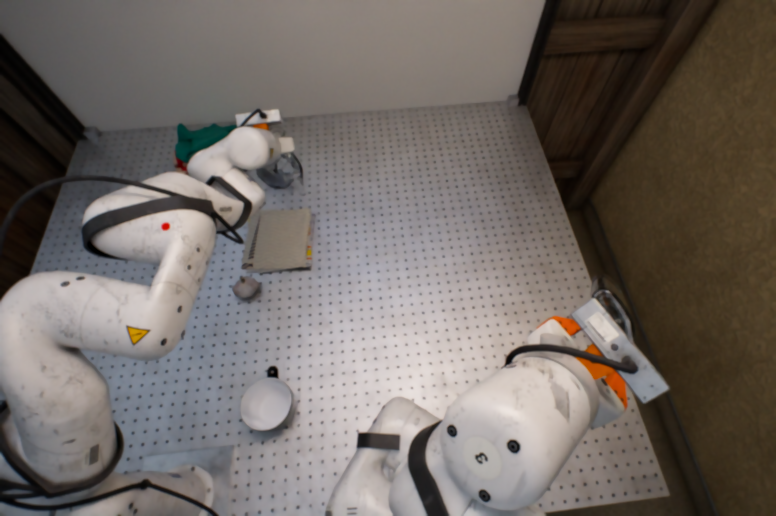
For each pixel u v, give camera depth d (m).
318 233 1.099
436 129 1.285
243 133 0.697
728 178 1.195
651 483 0.821
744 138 1.131
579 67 1.423
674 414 1.519
